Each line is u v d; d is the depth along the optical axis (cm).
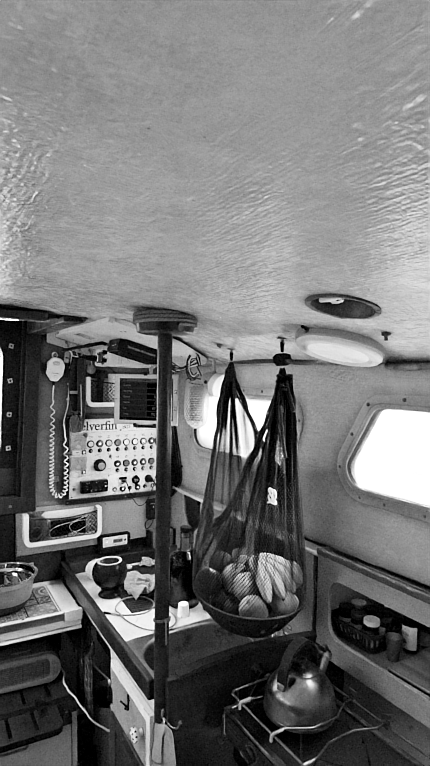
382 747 104.9
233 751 117.3
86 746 202.0
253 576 115.4
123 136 37.7
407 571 116.5
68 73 30.0
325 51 26.9
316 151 38.2
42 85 31.2
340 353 106.5
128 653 131.0
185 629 151.4
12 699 163.8
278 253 64.5
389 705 129.4
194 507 226.4
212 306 100.8
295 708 106.3
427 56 26.4
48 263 81.1
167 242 64.6
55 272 86.4
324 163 40.1
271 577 123.5
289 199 47.9
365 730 103.8
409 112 31.9
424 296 71.3
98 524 198.4
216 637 154.8
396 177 40.9
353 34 25.3
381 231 52.6
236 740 112.4
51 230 62.6
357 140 36.0
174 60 28.5
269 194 47.2
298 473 119.2
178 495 213.4
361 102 31.3
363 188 43.8
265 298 87.9
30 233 64.4
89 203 52.6
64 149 40.3
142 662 132.4
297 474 119.0
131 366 174.6
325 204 48.2
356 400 122.5
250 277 77.0
